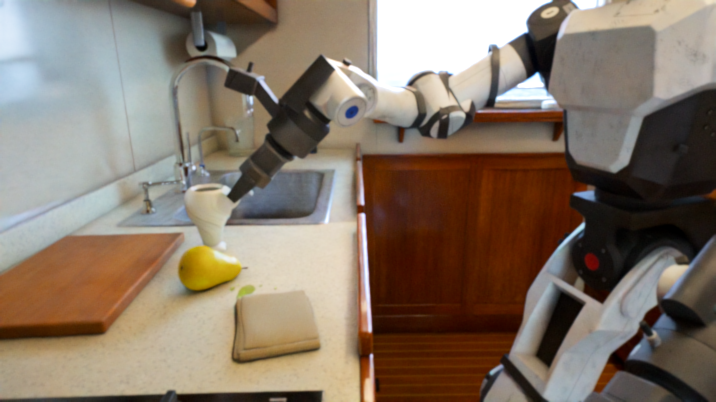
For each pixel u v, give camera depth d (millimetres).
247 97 1148
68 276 683
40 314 578
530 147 1920
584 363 778
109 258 747
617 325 737
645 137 652
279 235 902
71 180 948
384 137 1896
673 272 493
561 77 761
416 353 1988
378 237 2011
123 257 750
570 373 773
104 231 930
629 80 641
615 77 662
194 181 1336
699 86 587
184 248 838
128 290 638
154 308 628
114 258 747
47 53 882
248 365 505
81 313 579
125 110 1169
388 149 1910
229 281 706
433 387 1776
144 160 1269
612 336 750
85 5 1006
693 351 400
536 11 895
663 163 655
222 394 452
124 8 1173
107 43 1091
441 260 2047
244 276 723
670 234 780
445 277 2071
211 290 677
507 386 832
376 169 1922
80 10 988
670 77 598
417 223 1997
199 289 665
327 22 1769
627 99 647
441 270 2061
